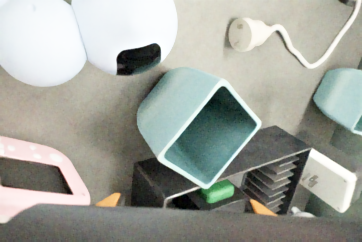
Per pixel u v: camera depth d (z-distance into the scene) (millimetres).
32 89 277
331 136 655
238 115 345
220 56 383
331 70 519
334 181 503
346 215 673
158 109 302
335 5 463
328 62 522
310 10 437
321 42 485
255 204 140
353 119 470
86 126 324
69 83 293
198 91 280
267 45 421
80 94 304
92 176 357
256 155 430
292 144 468
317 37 474
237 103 304
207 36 358
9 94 269
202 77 286
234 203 422
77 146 329
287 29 428
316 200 728
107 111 330
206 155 346
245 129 336
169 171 375
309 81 516
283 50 444
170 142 271
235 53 394
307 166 541
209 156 344
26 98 278
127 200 406
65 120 308
